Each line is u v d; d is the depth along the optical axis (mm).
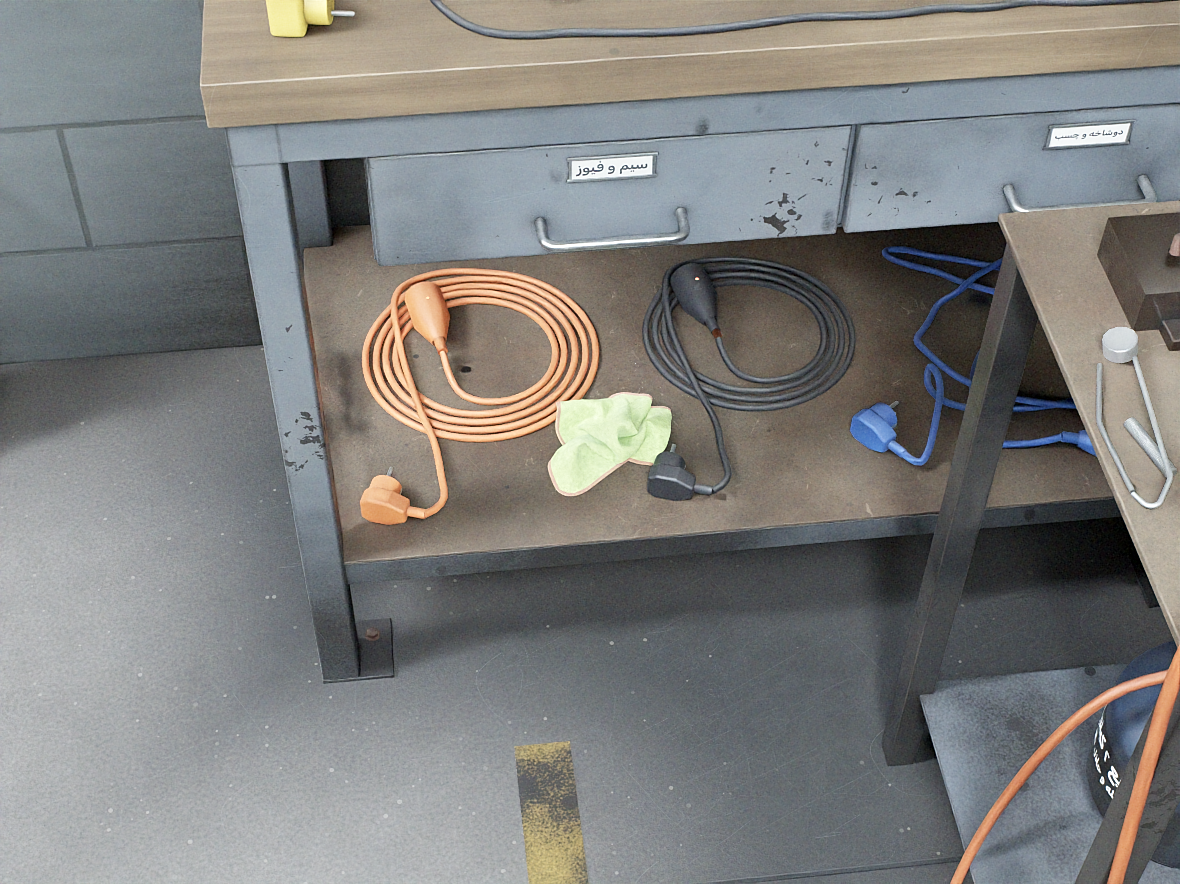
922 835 1963
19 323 2394
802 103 1531
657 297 2212
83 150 2194
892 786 2005
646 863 1937
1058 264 1411
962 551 1729
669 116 1524
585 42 1474
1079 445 2032
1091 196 1657
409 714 2066
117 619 2155
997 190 1638
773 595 2187
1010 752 1866
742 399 2100
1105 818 1348
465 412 2081
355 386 2119
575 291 2234
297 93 1448
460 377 2130
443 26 1488
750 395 2114
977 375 1573
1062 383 2131
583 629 2150
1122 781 1307
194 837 1955
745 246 2295
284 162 1513
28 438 2355
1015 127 1584
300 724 2055
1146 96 1570
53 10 2042
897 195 1628
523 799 1990
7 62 2086
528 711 2070
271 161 1510
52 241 2295
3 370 2440
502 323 2194
